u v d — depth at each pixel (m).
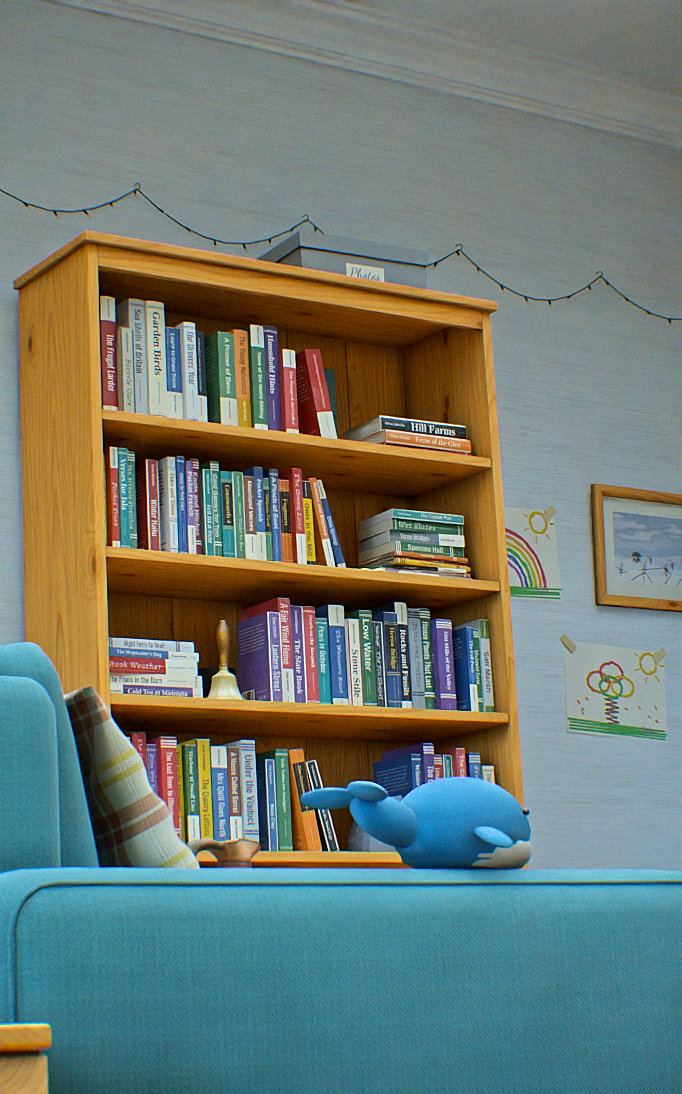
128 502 4.202
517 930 2.250
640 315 5.450
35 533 4.309
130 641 4.171
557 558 5.130
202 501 4.305
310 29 5.018
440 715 4.452
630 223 5.502
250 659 4.354
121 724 4.296
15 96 4.597
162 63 4.823
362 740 4.682
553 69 5.345
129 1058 1.983
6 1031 1.729
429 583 4.509
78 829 2.184
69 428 4.227
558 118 5.428
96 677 4.051
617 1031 2.292
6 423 4.419
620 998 2.304
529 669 5.014
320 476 4.664
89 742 2.276
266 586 4.440
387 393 4.921
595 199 5.453
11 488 4.394
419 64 5.188
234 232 4.830
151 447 4.379
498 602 4.608
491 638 4.617
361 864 4.323
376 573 4.442
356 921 2.147
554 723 5.020
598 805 5.038
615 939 2.317
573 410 5.259
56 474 4.256
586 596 5.155
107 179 4.678
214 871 2.114
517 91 5.345
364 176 5.065
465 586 4.558
